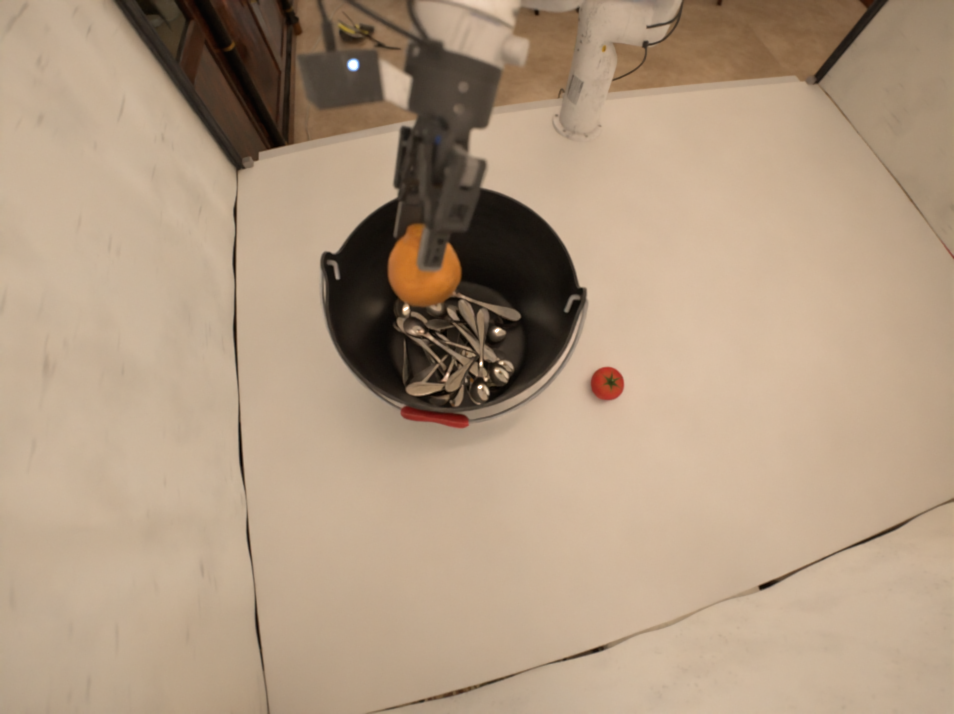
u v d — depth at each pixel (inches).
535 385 27.28
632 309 29.48
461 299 27.62
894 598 16.87
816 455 25.67
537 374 19.95
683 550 23.50
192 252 24.54
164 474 17.83
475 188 11.12
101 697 11.81
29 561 10.91
